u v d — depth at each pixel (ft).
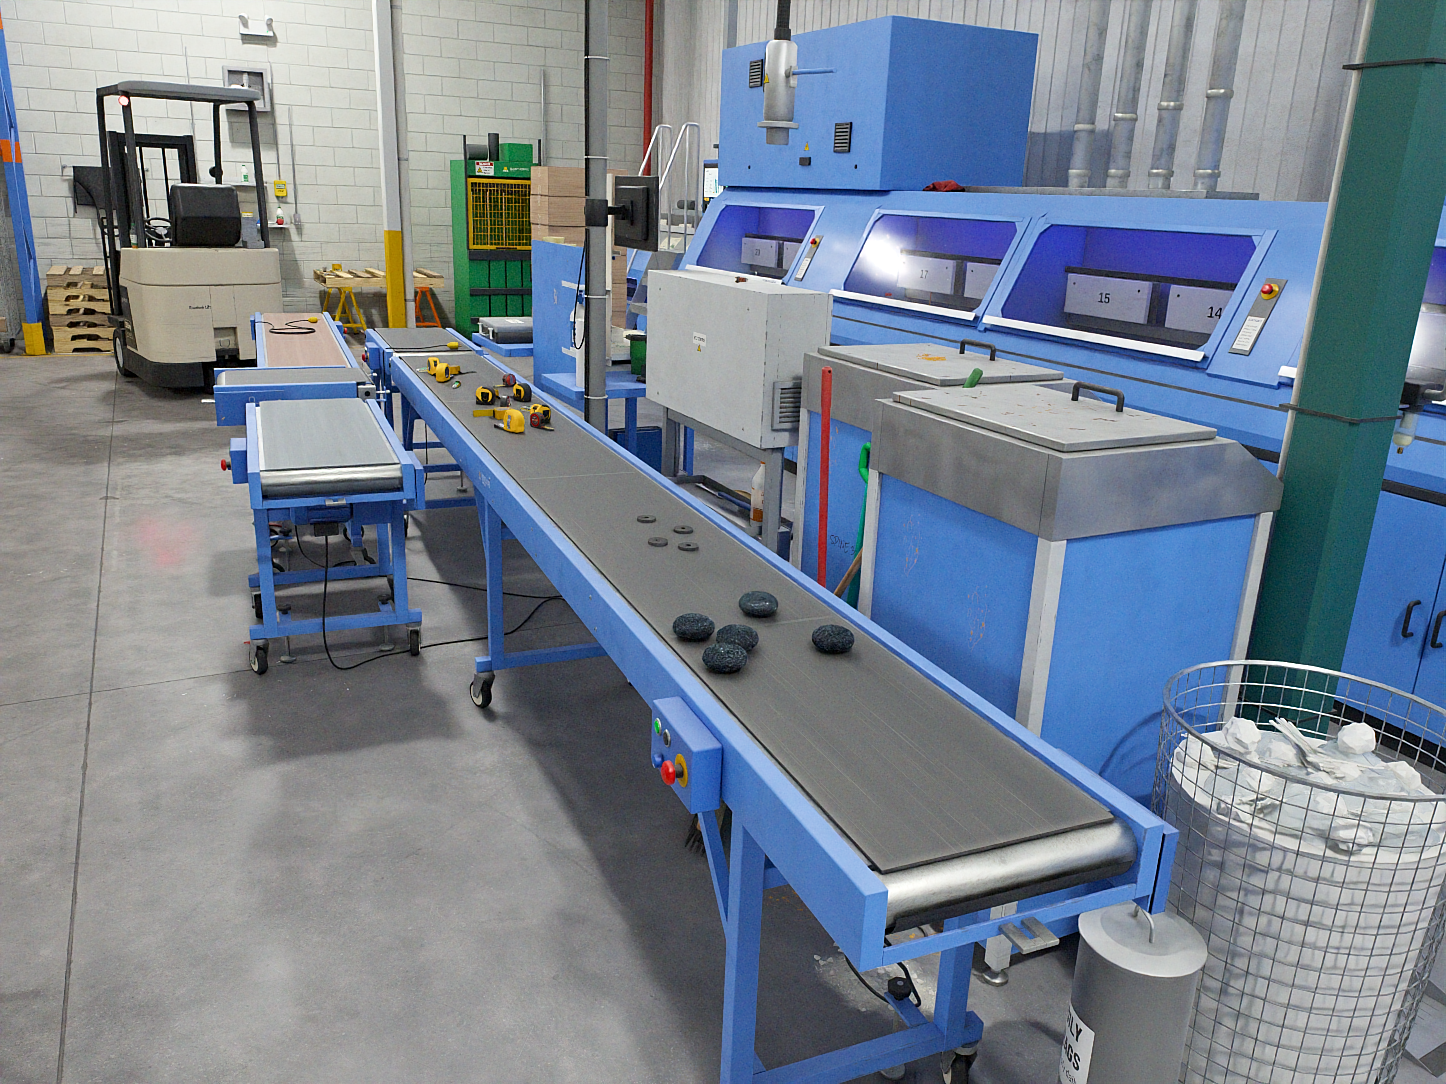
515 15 41.545
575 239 19.769
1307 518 8.003
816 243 22.405
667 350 13.520
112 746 11.271
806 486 11.488
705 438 26.388
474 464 12.055
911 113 21.118
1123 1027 6.102
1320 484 7.885
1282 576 8.233
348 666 13.327
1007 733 6.139
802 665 6.895
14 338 36.031
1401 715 11.933
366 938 8.567
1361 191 7.404
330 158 40.068
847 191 22.643
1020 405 8.304
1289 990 6.634
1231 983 6.826
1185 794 6.960
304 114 39.294
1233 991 6.829
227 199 28.123
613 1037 7.664
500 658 12.181
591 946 8.575
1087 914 6.403
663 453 14.442
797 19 35.195
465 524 19.038
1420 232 7.344
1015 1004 8.128
